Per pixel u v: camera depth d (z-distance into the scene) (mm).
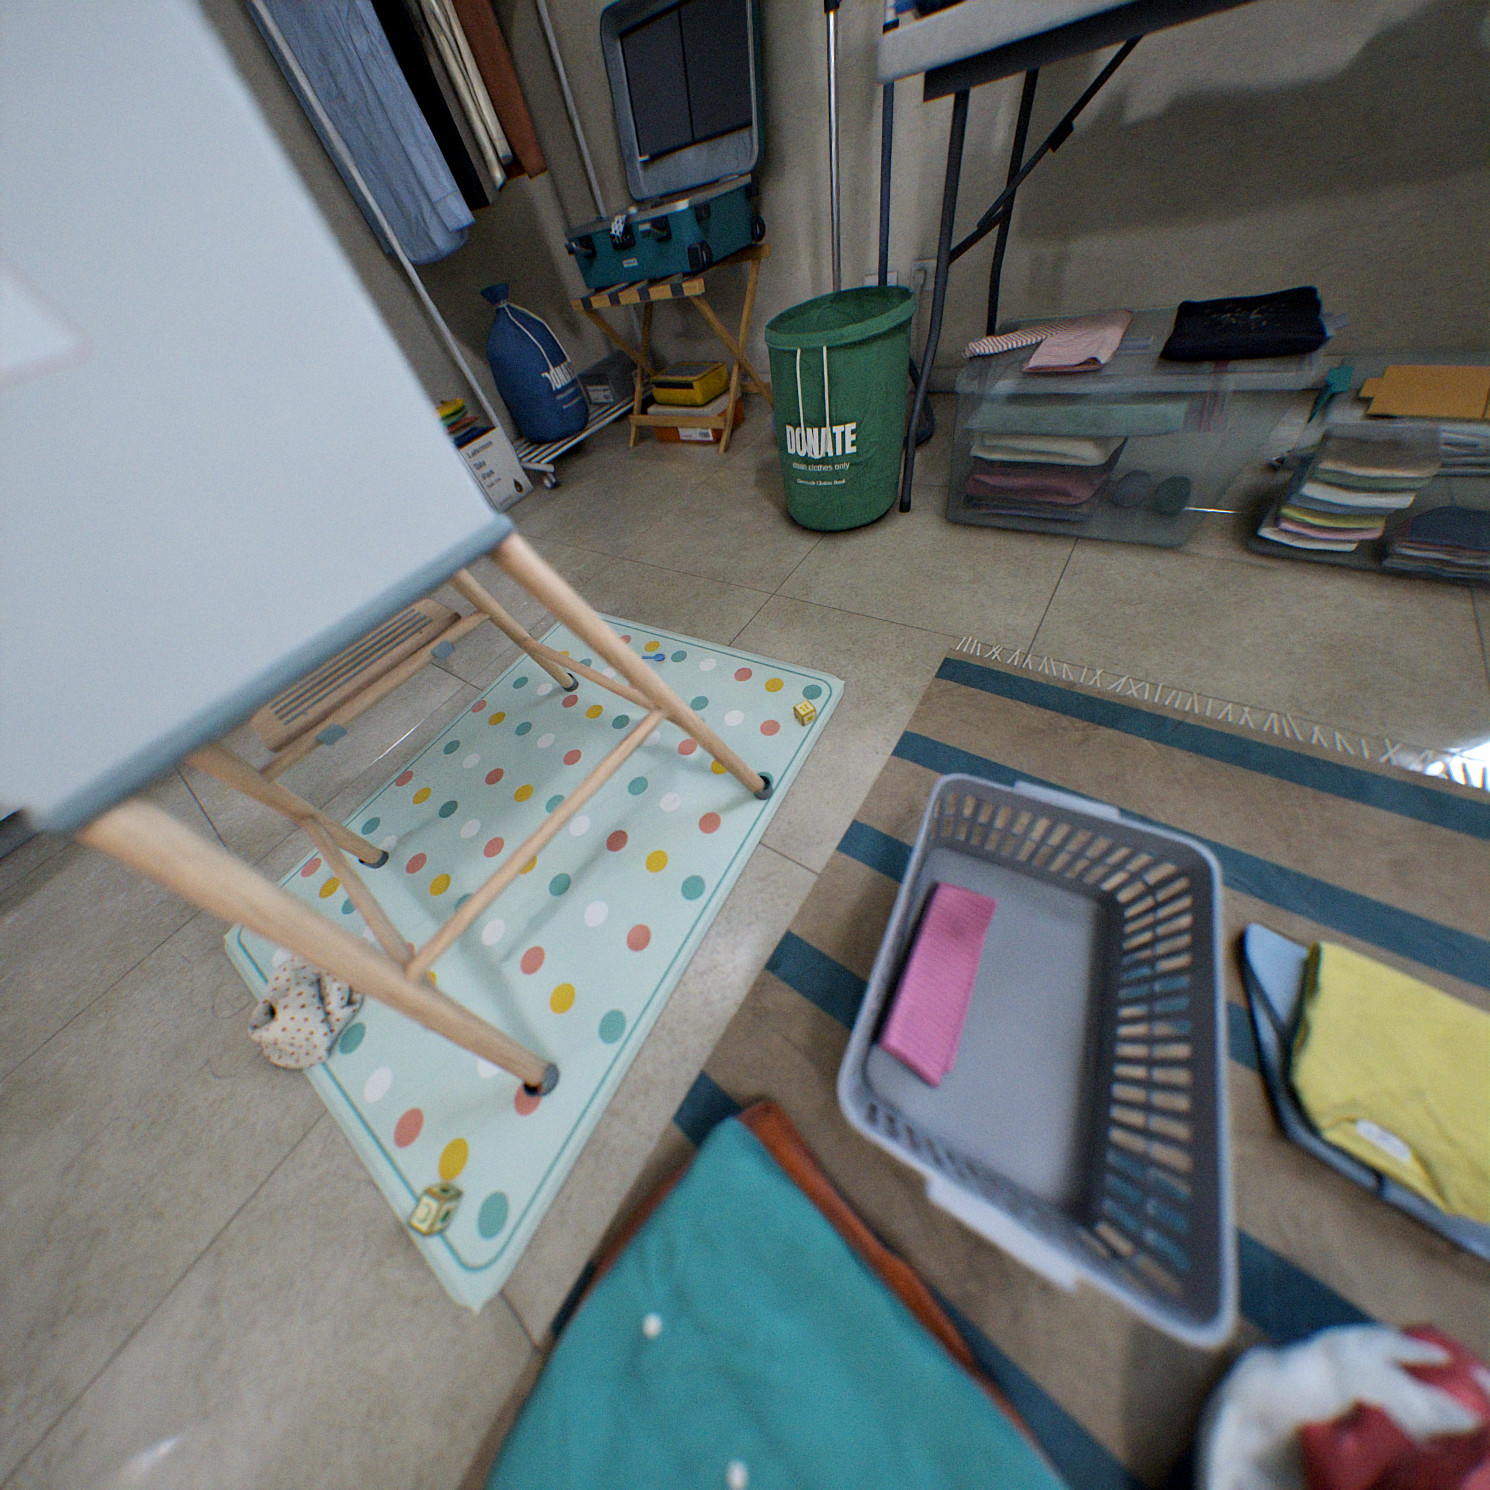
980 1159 477
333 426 291
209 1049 722
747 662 1007
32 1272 590
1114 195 1159
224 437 258
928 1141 495
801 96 1320
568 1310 475
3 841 1109
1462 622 737
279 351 259
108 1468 474
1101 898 584
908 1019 530
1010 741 764
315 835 664
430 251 1411
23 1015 829
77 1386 516
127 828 300
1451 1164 396
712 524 1412
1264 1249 411
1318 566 860
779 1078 554
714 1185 393
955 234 1359
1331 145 968
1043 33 638
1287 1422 307
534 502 1795
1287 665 752
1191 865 456
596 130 1646
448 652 739
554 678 1004
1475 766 611
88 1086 724
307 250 250
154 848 310
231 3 1168
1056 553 1025
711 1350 343
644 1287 368
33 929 952
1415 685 691
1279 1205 425
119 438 231
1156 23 591
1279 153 1004
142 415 233
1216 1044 363
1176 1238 339
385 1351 485
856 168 1368
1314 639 771
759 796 781
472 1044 504
